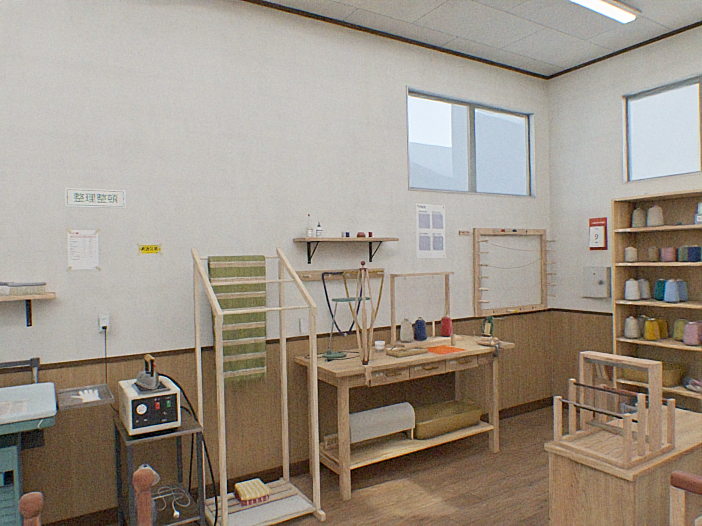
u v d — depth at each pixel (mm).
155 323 2867
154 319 2864
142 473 610
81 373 2668
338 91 3500
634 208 3987
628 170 4112
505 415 4384
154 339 2864
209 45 3025
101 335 2719
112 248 2748
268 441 3230
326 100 3450
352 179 3561
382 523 2702
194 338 2983
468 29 3670
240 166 3130
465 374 4139
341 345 3516
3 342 2484
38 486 2561
